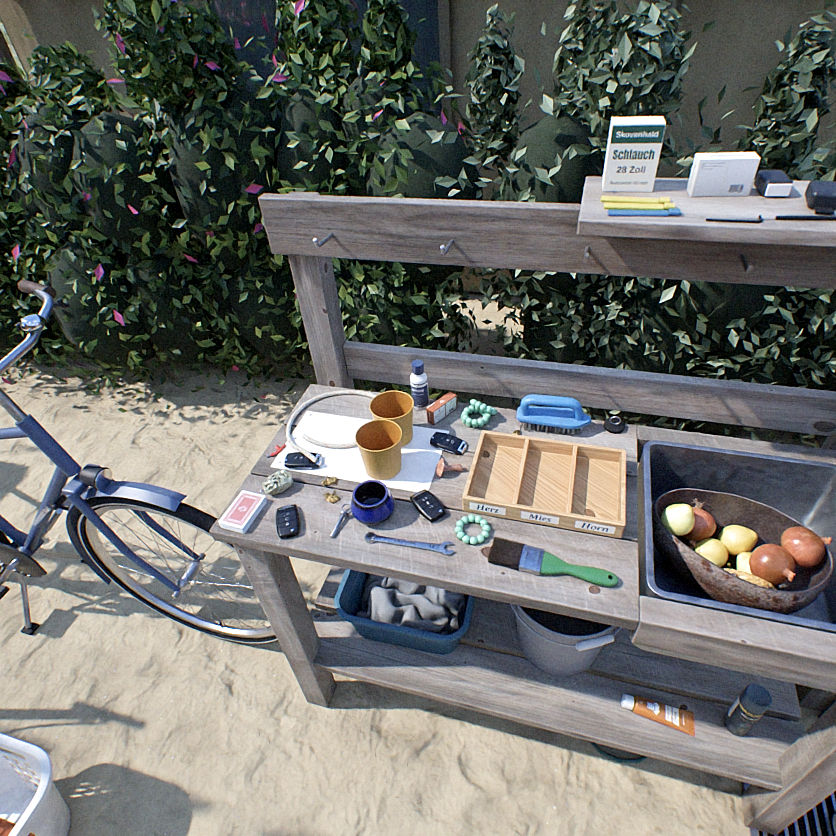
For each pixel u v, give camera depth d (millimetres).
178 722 1651
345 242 1122
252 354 2843
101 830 1458
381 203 1048
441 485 1151
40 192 2314
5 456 2613
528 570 972
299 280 1249
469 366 1324
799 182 914
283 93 1840
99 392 2957
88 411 2837
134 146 2190
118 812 1487
